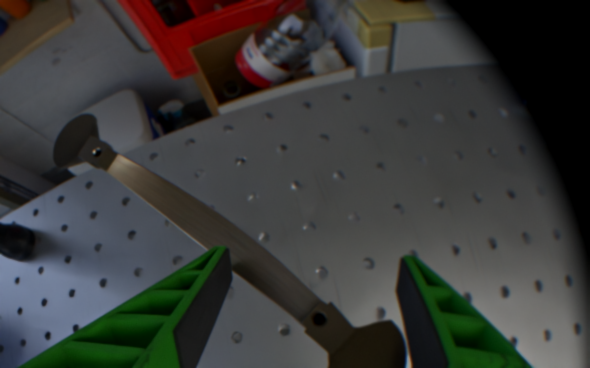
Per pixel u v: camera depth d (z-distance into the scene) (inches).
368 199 9.85
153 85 36.87
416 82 7.37
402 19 6.60
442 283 2.06
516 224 5.86
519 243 5.91
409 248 9.09
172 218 4.60
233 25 14.62
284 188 11.84
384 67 10.29
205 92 22.16
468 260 7.57
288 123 11.31
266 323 12.70
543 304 5.44
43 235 19.33
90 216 17.50
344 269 10.75
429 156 7.89
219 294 3.68
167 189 4.52
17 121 41.80
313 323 2.95
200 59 17.76
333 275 11.03
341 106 9.77
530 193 5.07
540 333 5.63
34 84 34.99
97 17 25.34
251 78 15.49
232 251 4.14
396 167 8.90
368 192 9.80
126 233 16.24
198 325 3.18
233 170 13.03
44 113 40.97
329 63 12.51
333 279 11.04
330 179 10.66
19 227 18.77
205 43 16.20
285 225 11.99
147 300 3.45
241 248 4.05
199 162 13.89
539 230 5.11
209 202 13.79
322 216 11.06
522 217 5.60
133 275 16.09
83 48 29.92
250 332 13.10
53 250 18.90
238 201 13.04
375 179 9.54
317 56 12.17
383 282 9.87
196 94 38.42
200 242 4.43
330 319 2.83
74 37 28.08
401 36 7.68
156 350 2.58
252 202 12.69
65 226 18.70
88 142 4.53
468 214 7.28
